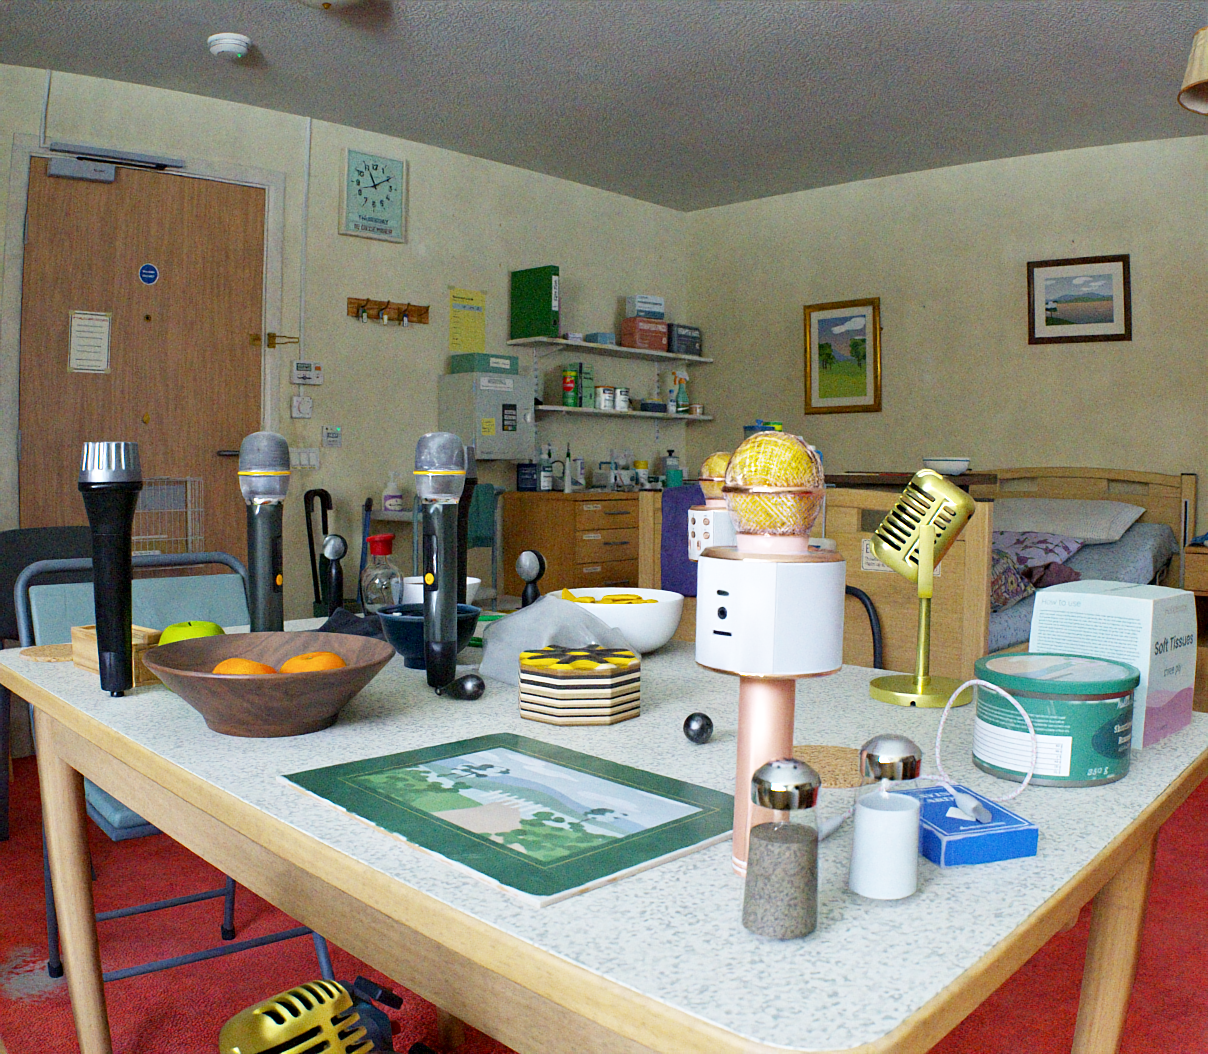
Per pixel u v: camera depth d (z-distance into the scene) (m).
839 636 0.548
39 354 3.270
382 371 4.273
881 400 4.814
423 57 3.353
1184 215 3.758
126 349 3.494
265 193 3.838
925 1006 0.415
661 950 0.476
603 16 3.030
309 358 4.026
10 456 3.208
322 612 3.938
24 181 3.160
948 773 0.757
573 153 4.504
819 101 3.743
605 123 4.083
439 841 0.609
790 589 0.527
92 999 1.213
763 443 0.547
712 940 0.486
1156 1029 1.594
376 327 4.238
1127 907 0.884
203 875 2.375
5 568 2.529
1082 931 2.037
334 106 3.819
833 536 2.548
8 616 2.517
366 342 4.209
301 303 3.969
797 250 5.099
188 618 1.799
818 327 5.031
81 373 3.382
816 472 0.546
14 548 2.566
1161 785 0.699
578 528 4.439
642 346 5.118
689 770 0.778
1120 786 0.704
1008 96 3.527
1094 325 4.070
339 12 2.951
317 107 3.820
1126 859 0.615
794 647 0.529
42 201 3.226
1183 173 3.740
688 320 5.610
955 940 0.475
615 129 4.160
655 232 5.417
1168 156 3.776
